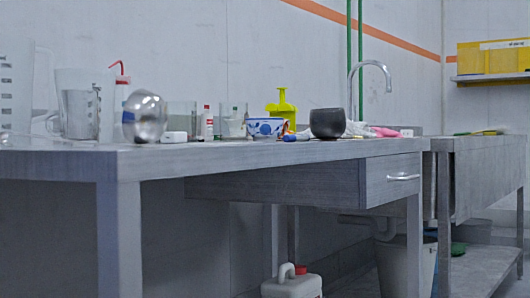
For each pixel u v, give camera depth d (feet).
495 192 8.514
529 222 13.992
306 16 8.414
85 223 4.911
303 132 5.347
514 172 10.128
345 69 9.640
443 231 6.336
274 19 7.623
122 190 2.364
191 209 6.142
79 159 2.361
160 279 5.726
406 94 12.471
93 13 4.977
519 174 10.663
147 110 2.679
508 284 11.283
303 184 4.902
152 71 5.615
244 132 5.151
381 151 4.803
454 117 14.852
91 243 4.968
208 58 6.388
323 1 8.902
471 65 14.586
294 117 6.103
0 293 4.232
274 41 7.625
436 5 14.538
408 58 12.582
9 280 4.295
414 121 12.978
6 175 2.610
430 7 14.066
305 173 4.889
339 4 9.420
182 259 6.017
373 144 4.643
